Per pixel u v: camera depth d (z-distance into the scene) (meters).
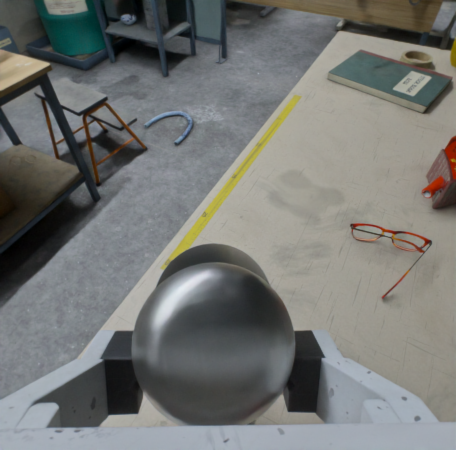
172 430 0.056
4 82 1.269
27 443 0.053
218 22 2.901
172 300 0.081
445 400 0.448
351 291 0.555
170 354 0.077
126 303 0.545
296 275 0.576
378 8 2.270
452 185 0.620
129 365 0.089
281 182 0.725
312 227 0.644
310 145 0.808
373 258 0.596
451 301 0.541
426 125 0.858
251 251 0.609
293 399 0.094
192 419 0.077
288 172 0.746
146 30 2.857
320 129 0.850
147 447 0.052
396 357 0.485
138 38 2.761
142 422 0.435
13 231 1.524
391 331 0.510
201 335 0.078
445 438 0.055
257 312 0.080
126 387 0.091
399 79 0.969
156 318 0.080
